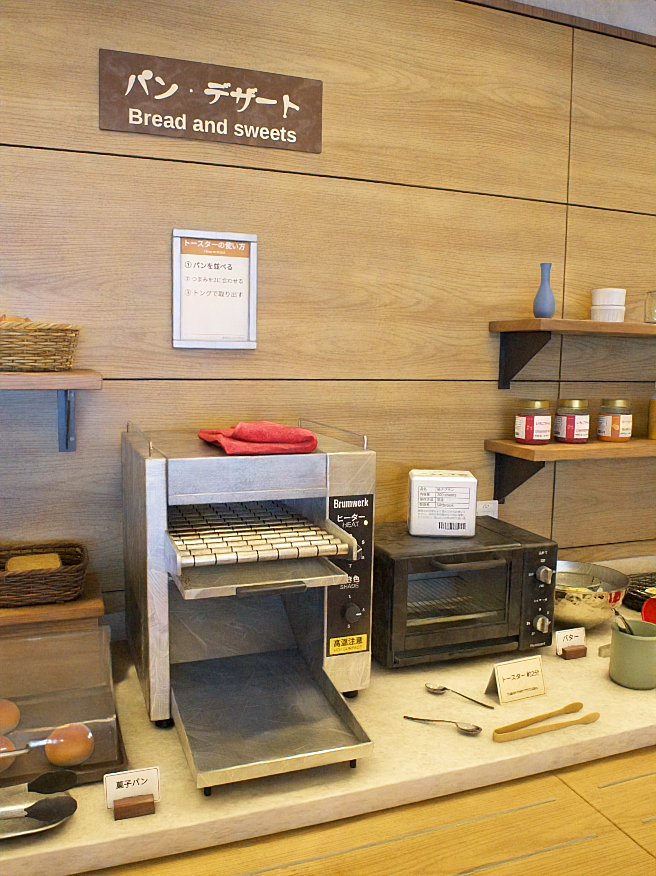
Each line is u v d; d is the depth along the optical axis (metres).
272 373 1.547
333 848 0.935
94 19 1.343
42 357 1.167
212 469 1.101
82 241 1.383
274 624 1.360
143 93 1.387
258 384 1.539
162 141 1.413
